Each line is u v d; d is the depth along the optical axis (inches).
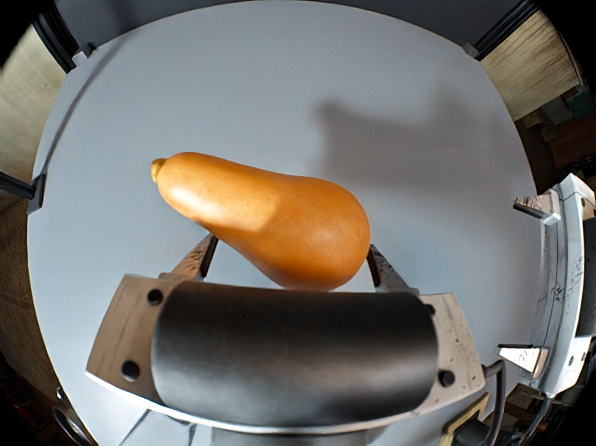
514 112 31.81
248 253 4.16
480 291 10.78
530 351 2.09
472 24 10.32
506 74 19.83
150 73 9.55
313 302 2.08
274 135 10.00
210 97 9.83
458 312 2.68
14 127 10.02
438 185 11.00
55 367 6.32
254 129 9.91
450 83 12.78
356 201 4.51
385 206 10.33
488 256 11.16
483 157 12.15
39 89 9.63
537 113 50.38
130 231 8.63
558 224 2.53
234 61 10.27
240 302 1.98
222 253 9.12
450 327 2.49
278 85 10.38
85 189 8.39
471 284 10.70
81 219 8.20
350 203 4.24
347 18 12.17
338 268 3.99
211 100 9.82
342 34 11.69
